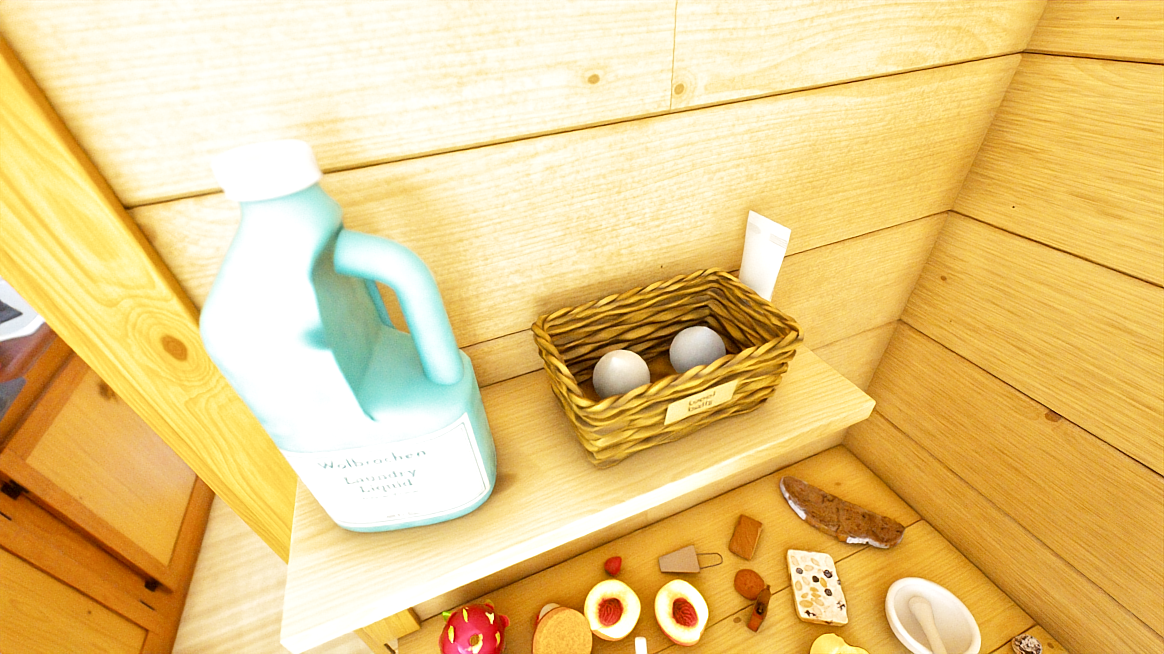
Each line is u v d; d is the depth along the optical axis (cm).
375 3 25.7
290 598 30.0
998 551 62.7
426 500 31.0
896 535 68.8
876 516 71.5
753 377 35.3
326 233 21.6
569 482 35.4
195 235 28.8
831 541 70.3
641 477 35.4
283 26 24.8
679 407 33.4
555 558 69.5
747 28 34.2
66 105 23.5
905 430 71.0
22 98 21.9
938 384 63.9
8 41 21.6
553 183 35.5
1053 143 45.7
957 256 57.0
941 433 65.6
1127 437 46.7
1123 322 44.6
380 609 29.8
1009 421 56.7
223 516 185.2
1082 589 54.4
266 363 22.5
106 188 25.5
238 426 35.9
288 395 23.9
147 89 24.3
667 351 45.4
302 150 20.4
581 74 31.8
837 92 40.3
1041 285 49.9
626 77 33.0
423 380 28.5
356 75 27.2
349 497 29.8
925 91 44.0
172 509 163.9
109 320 28.5
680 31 32.6
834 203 48.1
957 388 61.6
